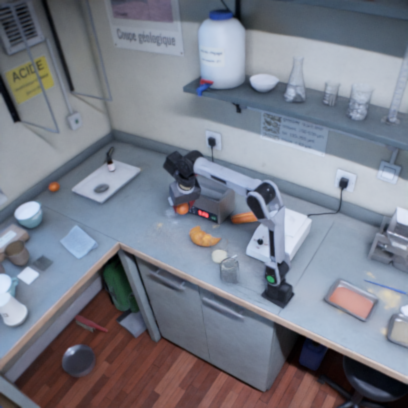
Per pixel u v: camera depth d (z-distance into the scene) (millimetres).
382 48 1039
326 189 1548
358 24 1025
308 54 1173
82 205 1653
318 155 1449
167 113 1704
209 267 1393
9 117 1441
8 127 1457
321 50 1141
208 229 1523
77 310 2355
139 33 1441
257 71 1317
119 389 2038
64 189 1740
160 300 1780
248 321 1461
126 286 2204
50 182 1765
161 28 1375
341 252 1429
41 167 1696
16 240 1398
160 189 1705
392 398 1415
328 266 1384
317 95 1219
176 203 1277
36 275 1382
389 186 1373
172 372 2102
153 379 2076
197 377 2080
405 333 1185
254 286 1332
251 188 995
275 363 1813
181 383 2059
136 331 2274
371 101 1178
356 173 1413
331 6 855
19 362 2052
